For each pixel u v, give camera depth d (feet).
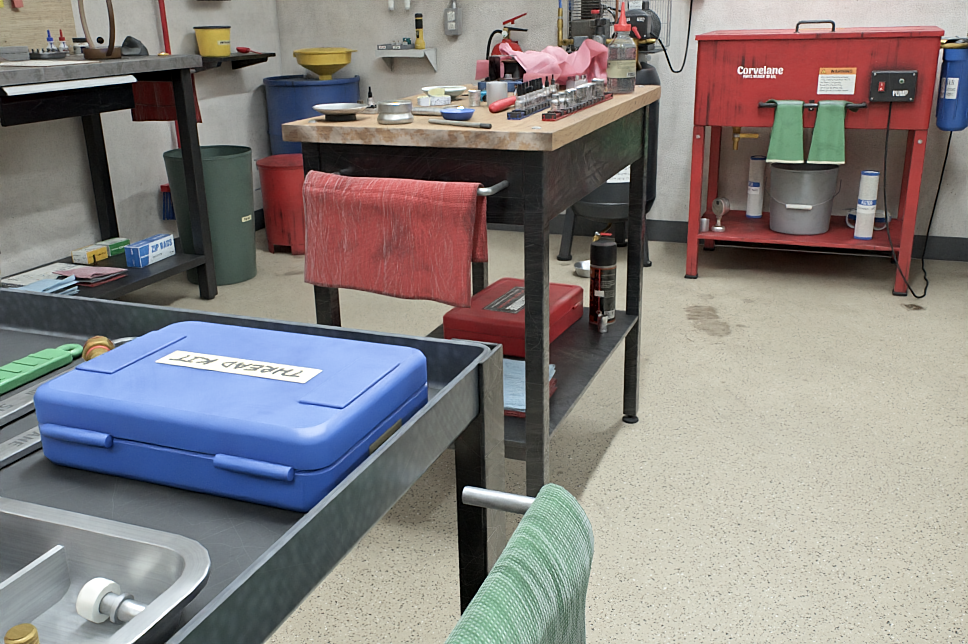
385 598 5.700
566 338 7.172
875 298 11.124
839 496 6.751
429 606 5.614
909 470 7.101
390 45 14.175
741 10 12.620
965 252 12.507
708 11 12.777
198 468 1.425
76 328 2.170
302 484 1.358
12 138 10.750
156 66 10.221
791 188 11.582
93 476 1.519
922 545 6.140
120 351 1.663
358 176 5.361
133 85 11.499
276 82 14.161
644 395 8.538
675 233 13.875
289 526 1.357
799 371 9.010
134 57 10.482
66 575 1.197
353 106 5.581
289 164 13.250
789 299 11.162
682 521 6.465
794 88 10.902
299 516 1.383
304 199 5.205
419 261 5.033
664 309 10.906
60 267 11.019
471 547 1.956
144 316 2.081
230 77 14.279
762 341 9.817
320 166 5.428
